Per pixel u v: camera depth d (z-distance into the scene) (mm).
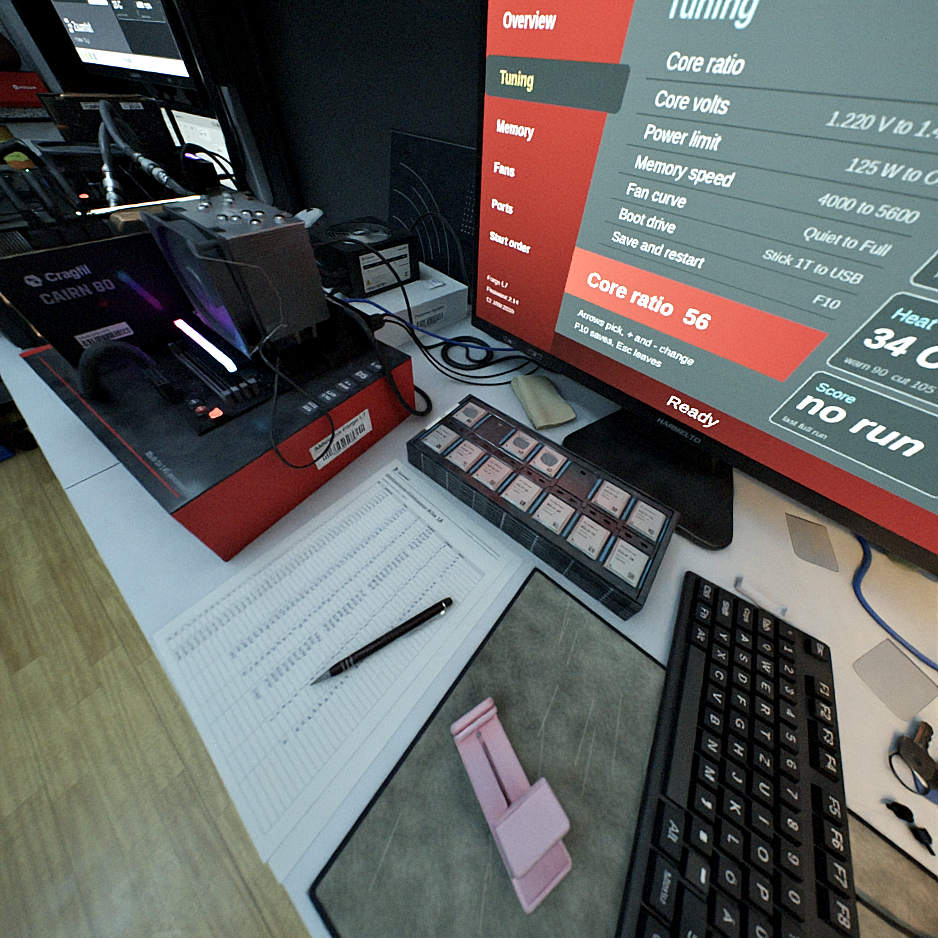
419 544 395
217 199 371
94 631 935
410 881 231
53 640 915
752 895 224
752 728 286
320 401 397
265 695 294
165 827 711
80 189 606
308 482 416
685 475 476
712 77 253
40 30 1207
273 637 323
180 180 642
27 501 1178
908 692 328
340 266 605
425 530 408
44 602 974
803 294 284
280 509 398
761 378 337
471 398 514
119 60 1002
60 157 550
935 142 207
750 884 228
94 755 775
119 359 424
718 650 323
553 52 309
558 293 440
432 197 754
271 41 829
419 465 461
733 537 430
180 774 764
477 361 645
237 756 267
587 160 337
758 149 257
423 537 401
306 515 411
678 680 311
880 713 315
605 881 237
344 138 851
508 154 387
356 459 474
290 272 356
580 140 332
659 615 361
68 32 1029
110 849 687
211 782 759
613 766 277
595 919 226
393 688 303
